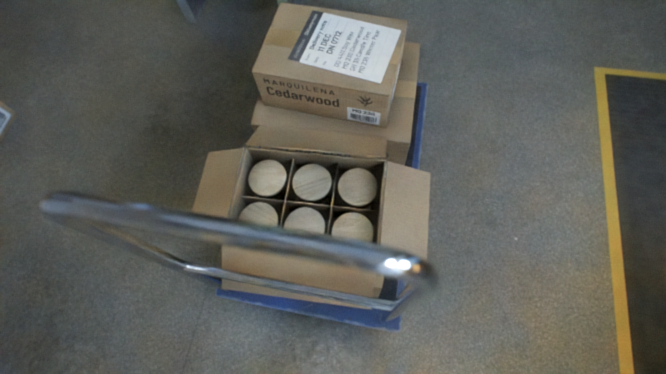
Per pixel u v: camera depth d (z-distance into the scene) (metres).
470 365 1.038
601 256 1.121
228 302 1.151
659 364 1.002
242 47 1.531
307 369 1.065
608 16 1.457
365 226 0.768
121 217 0.342
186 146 1.373
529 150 1.268
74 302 1.185
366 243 0.319
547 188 1.213
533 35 1.448
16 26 1.676
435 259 1.155
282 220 0.791
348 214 0.781
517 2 1.517
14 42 1.639
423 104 1.172
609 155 1.237
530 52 1.419
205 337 1.117
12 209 1.327
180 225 0.334
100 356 1.118
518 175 1.237
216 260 1.204
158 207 0.344
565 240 1.147
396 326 0.935
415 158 1.105
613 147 1.246
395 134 0.886
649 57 1.373
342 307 0.962
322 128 0.906
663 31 1.411
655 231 1.133
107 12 1.667
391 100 0.895
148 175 1.339
